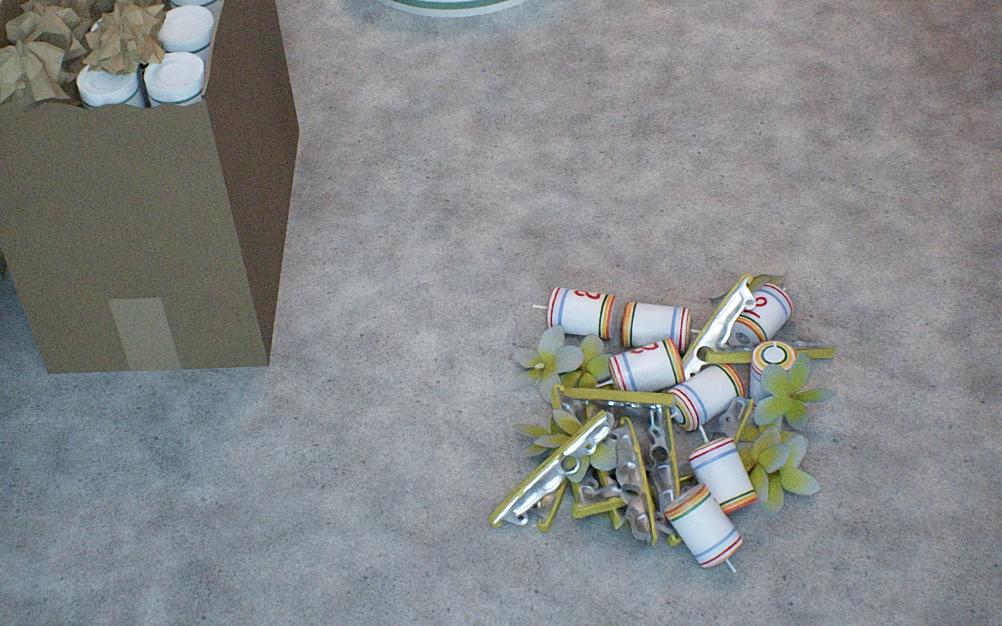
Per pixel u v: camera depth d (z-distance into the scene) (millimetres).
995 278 1616
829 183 1722
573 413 1516
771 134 1778
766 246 1670
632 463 1457
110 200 1474
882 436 1501
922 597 1383
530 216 1725
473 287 1666
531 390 1572
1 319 1691
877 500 1454
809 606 1389
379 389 1588
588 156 1778
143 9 1440
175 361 1617
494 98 1852
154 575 1466
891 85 1817
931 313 1593
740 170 1745
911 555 1413
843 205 1699
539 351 1581
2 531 1510
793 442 1468
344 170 1795
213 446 1558
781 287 1632
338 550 1469
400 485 1511
